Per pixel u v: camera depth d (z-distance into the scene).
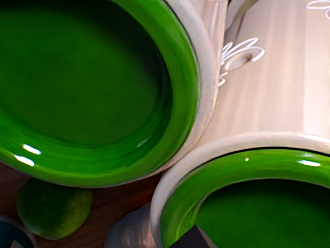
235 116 0.182
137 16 0.147
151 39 0.151
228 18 0.288
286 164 0.167
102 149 0.186
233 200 0.189
